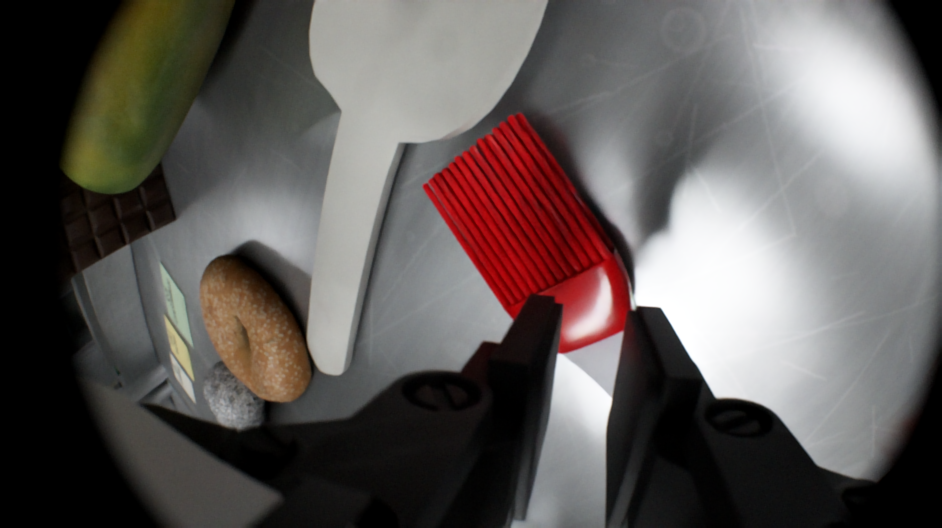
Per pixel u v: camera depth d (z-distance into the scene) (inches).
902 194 2.84
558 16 3.80
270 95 5.67
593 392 5.34
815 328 3.82
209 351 10.91
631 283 4.58
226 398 7.99
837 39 2.68
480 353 2.88
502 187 4.28
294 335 7.06
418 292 5.83
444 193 4.71
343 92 4.62
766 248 3.82
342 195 5.14
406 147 5.04
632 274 4.54
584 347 4.66
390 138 4.61
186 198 8.04
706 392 2.31
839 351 3.74
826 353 3.83
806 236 3.57
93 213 6.11
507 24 3.64
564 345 4.68
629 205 4.28
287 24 5.06
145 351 15.81
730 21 3.15
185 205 8.19
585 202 4.45
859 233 3.26
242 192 6.81
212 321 7.41
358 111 4.63
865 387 3.67
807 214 3.49
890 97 2.57
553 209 4.17
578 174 4.37
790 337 3.99
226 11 4.41
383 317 6.33
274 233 6.76
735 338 4.29
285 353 6.86
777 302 3.94
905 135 2.61
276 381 6.96
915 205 2.77
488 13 3.73
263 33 5.30
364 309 6.44
